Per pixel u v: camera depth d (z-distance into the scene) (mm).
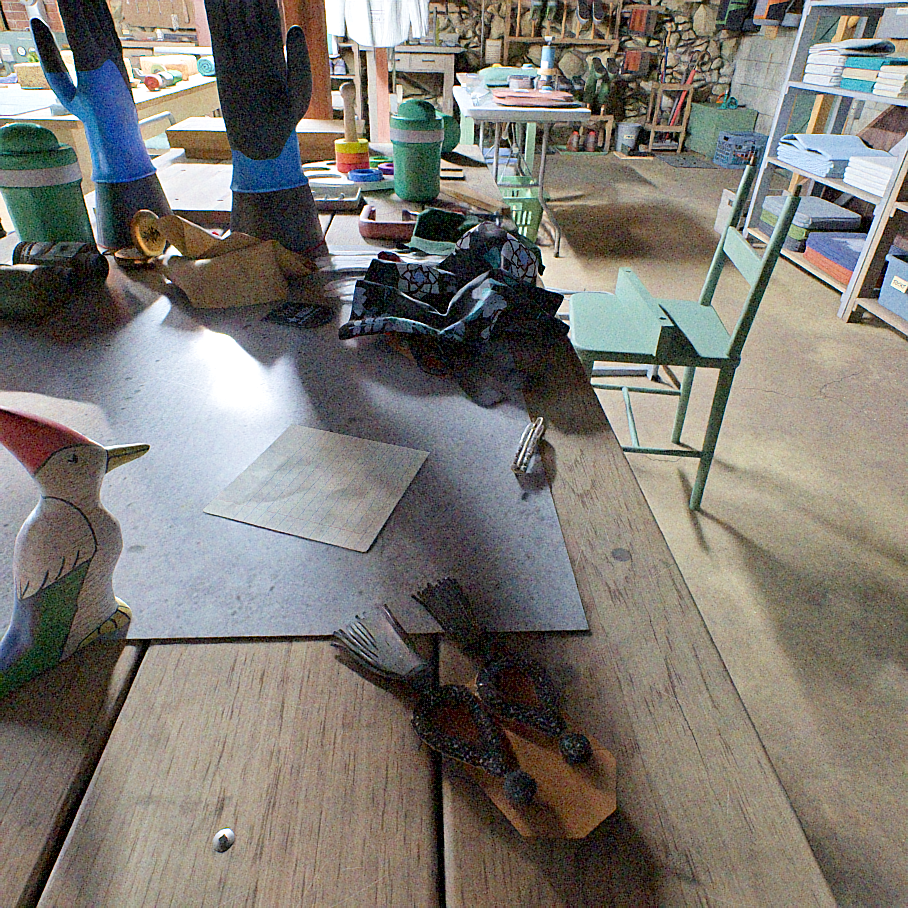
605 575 351
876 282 2867
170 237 704
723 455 1933
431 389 521
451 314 578
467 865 228
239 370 540
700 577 1500
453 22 6141
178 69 2810
